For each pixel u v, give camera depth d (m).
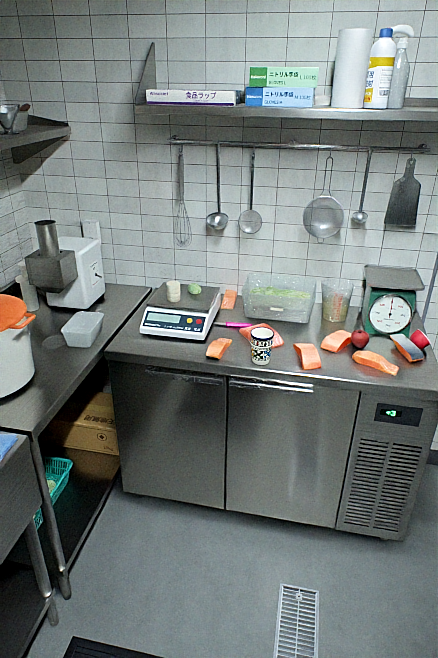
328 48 1.661
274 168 1.887
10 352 1.416
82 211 2.145
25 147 2.027
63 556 1.668
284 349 1.748
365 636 1.658
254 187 1.937
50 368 1.620
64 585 1.717
